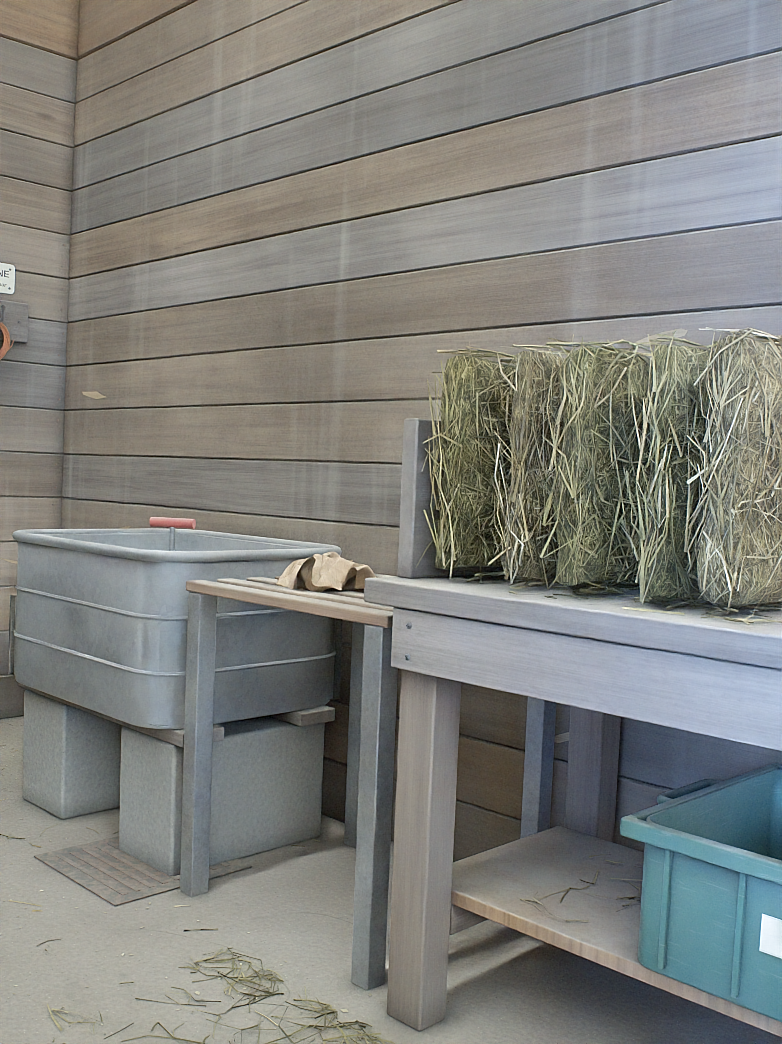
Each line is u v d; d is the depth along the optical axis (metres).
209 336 2.819
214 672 1.998
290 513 2.587
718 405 1.230
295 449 2.571
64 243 3.346
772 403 1.263
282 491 2.608
